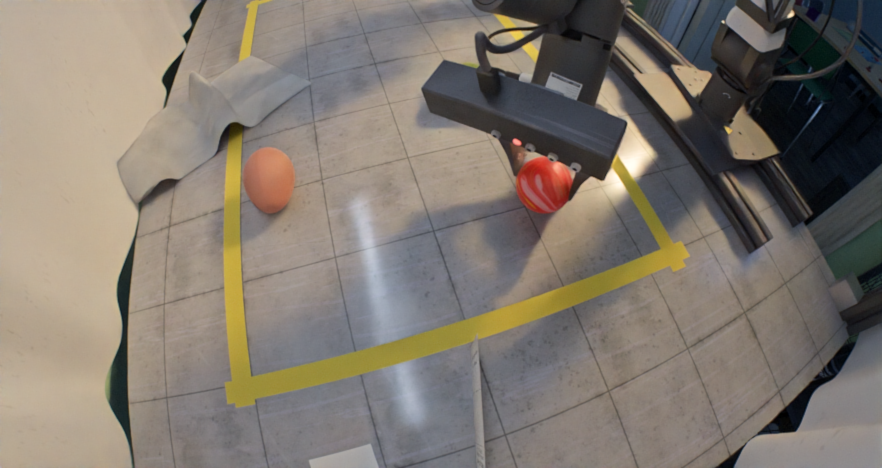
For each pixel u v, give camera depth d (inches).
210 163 16.68
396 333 12.62
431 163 16.38
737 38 12.21
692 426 10.53
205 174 16.32
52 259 9.31
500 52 7.82
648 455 10.19
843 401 8.15
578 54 9.01
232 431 10.66
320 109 18.35
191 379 11.48
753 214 13.84
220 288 13.35
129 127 15.97
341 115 18.06
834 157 67.49
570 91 9.64
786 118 73.69
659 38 21.38
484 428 11.00
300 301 13.17
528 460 10.42
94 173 12.03
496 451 10.61
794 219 14.54
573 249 14.24
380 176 16.03
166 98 26.38
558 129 7.16
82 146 11.37
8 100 6.83
